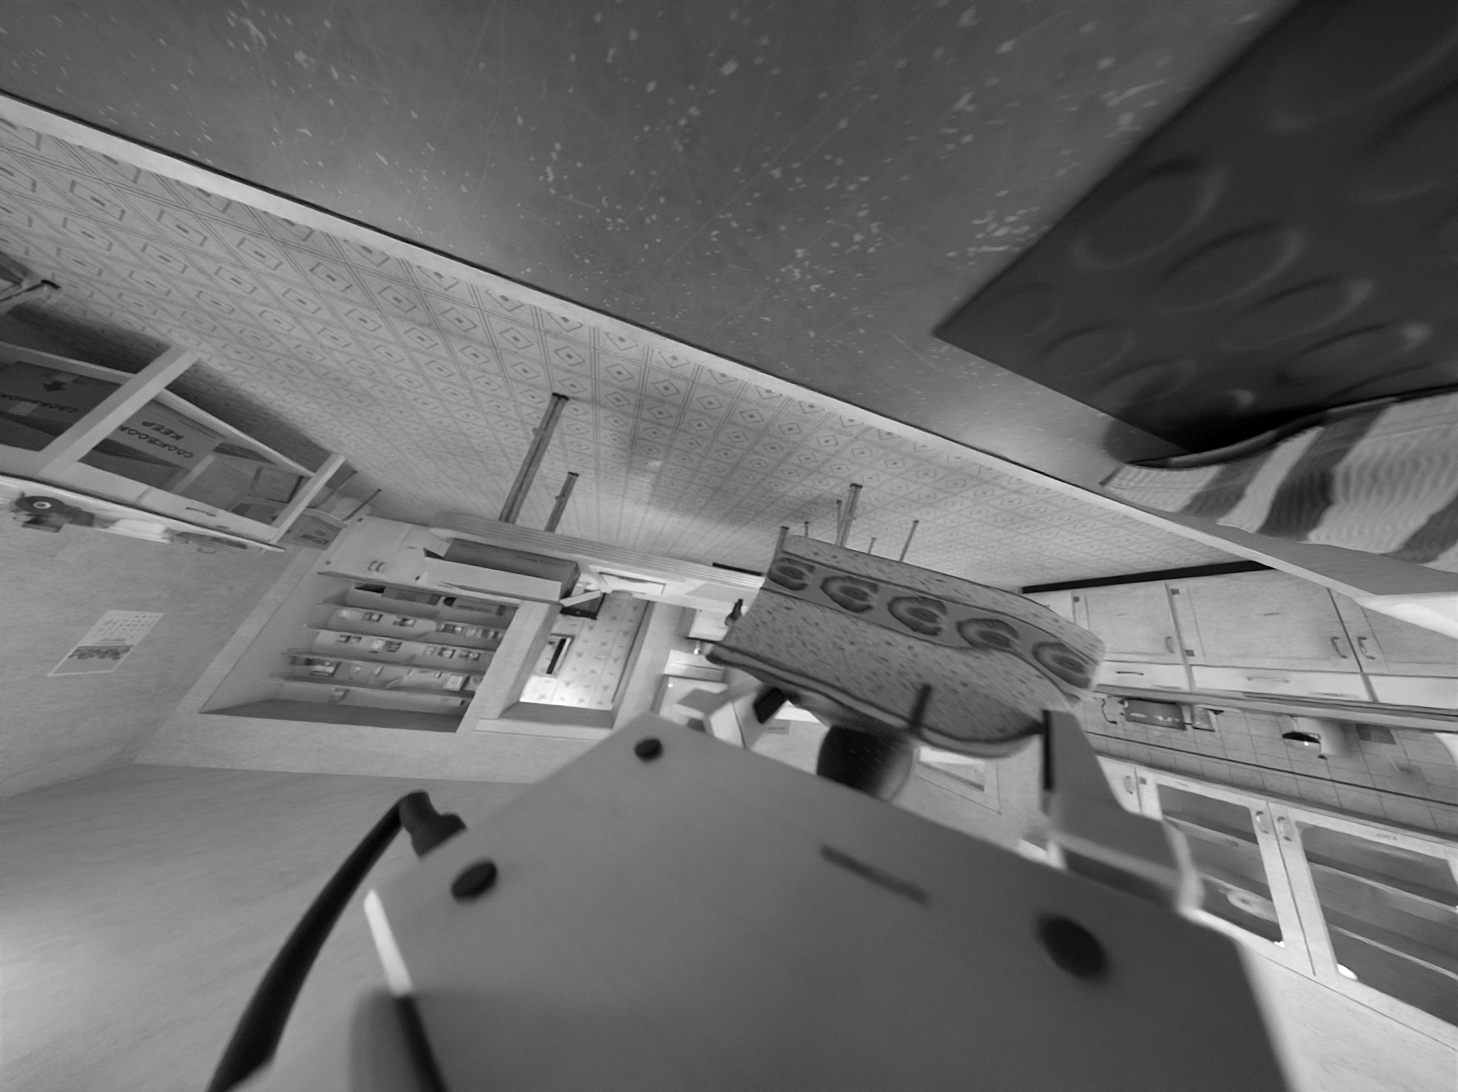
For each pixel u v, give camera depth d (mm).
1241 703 1674
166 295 1186
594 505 2521
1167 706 2101
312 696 3297
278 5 72
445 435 1843
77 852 1640
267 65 81
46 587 1780
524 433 1708
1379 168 70
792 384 148
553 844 65
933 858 54
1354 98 63
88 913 1366
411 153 92
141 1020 1068
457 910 56
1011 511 1750
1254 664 1696
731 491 1987
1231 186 76
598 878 58
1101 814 58
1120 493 158
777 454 1567
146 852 1699
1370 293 90
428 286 1008
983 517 1852
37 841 1668
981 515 1834
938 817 3390
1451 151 67
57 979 1139
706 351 139
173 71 84
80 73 87
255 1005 59
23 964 1166
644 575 1241
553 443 1760
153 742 2497
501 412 1564
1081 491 192
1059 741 82
